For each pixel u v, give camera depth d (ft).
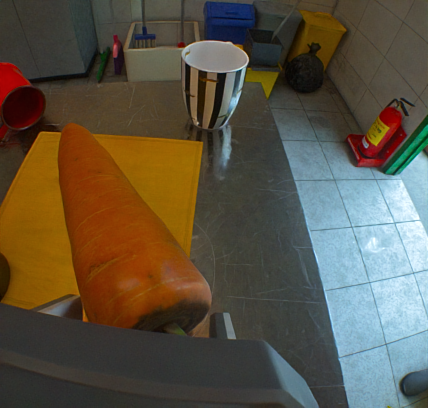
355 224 4.352
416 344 3.311
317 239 4.138
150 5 5.627
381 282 3.828
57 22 4.349
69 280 0.974
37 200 1.141
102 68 5.778
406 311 3.589
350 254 4.046
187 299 0.358
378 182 4.925
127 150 1.344
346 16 5.565
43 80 5.628
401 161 4.721
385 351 3.253
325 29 5.467
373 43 4.850
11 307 0.214
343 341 3.320
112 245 0.385
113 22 5.113
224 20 5.201
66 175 0.546
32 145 1.310
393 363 3.159
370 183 4.885
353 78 5.759
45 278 0.963
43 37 4.541
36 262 0.991
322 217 4.363
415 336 3.378
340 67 6.216
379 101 4.991
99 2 5.327
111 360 0.168
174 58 5.356
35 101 1.400
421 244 4.265
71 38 4.714
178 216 1.176
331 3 5.846
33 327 0.189
